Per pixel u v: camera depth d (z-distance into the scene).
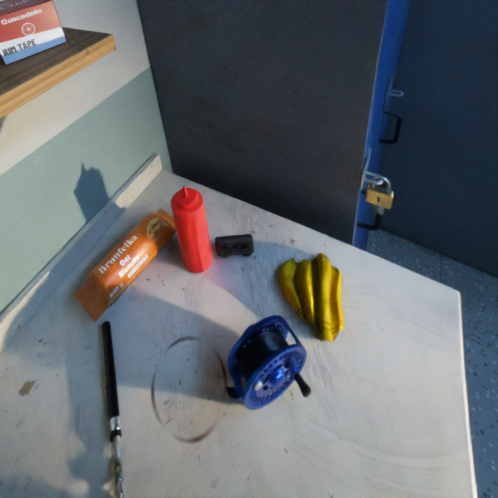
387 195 0.617
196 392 0.503
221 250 0.642
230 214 0.739
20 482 0.466
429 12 1.117
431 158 1.340
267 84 0.639
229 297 0.599
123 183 0.789
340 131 0.604
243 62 0.644
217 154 0.816
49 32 0.382
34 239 0.613
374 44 0.504
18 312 0.596
